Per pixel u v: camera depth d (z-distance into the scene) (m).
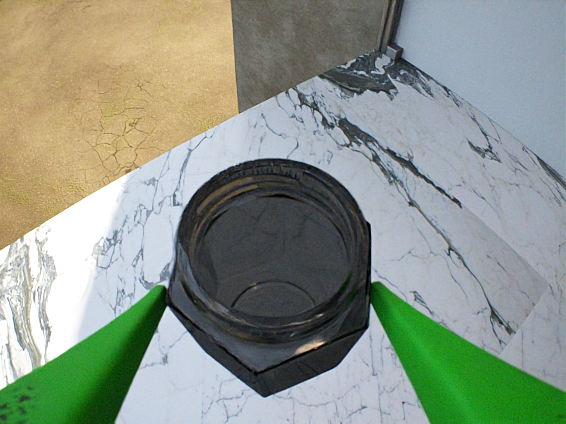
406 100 0.788
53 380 0.070
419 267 0.568
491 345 0.496
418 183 0.661
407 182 0.661
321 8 1.054
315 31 1.130
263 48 1.393
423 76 0.842
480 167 0.688
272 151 0.694
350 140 0.715
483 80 0.734
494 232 0.606
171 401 0.451
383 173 0.671
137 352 0.098
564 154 0.656
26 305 0.511
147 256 0.569
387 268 0.567
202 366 0.480
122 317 0.104
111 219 0.604
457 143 0.721
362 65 0.854
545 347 0.489
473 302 0.535
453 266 0.570
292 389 0.466
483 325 0.514
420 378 0.085
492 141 0.730
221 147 0.697
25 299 0.517
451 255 0.581
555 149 0.669
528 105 0.675
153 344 0.493
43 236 0.581
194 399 0.454
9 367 0.455
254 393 0.462
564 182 0.676
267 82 1.502
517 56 0.640
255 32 1.374
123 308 0.520
